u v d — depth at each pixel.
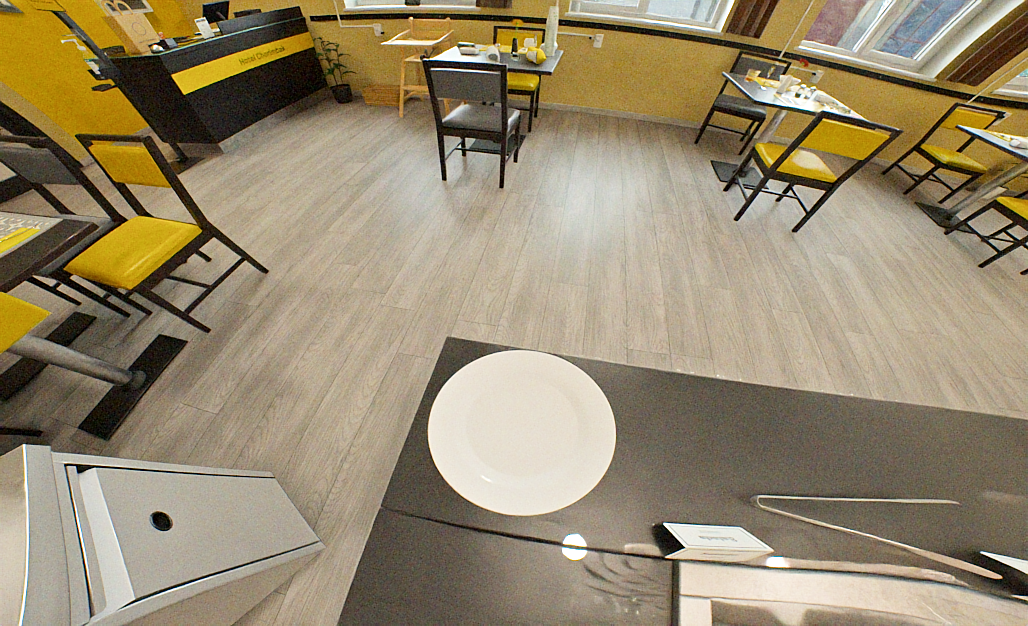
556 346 1.375
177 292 1.477
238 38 2.161
